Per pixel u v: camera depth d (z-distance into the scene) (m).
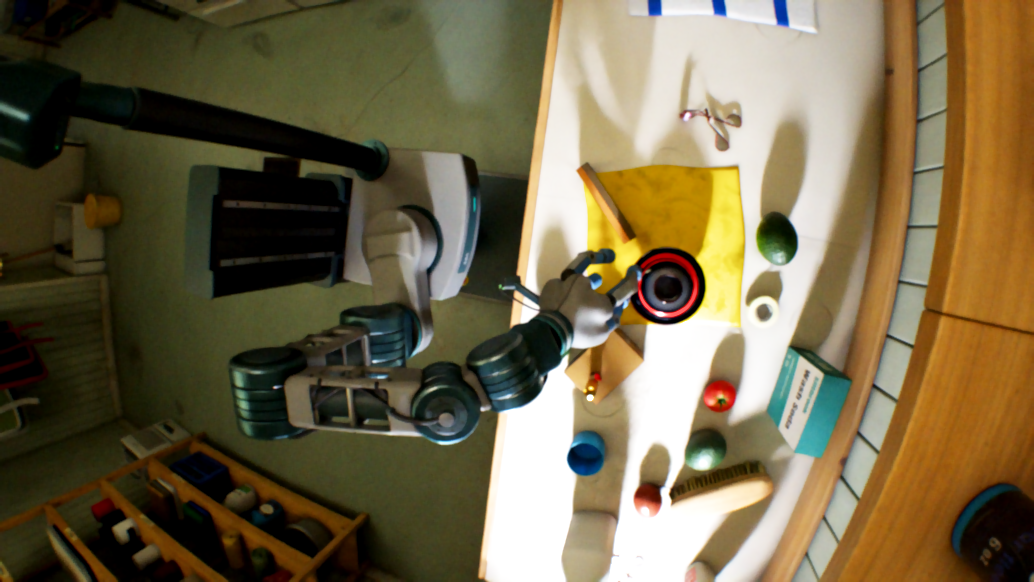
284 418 0.428
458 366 0.489
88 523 1.725
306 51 1.887
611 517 0.802
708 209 0.695
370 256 0.788
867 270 0.623
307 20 1.867
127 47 2.378
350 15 1.796
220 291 0.608
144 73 2.319
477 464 1.909
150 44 2.278
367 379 0.431
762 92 0.641
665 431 0.764
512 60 1.628
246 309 2.197
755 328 0.699
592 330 0.539
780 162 0.651
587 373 0.744
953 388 0.189
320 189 0.796
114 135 2.501
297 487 2.285
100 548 1.607
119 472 1.812
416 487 2.025
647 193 0.720
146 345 2.608
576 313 0.524
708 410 0.738
